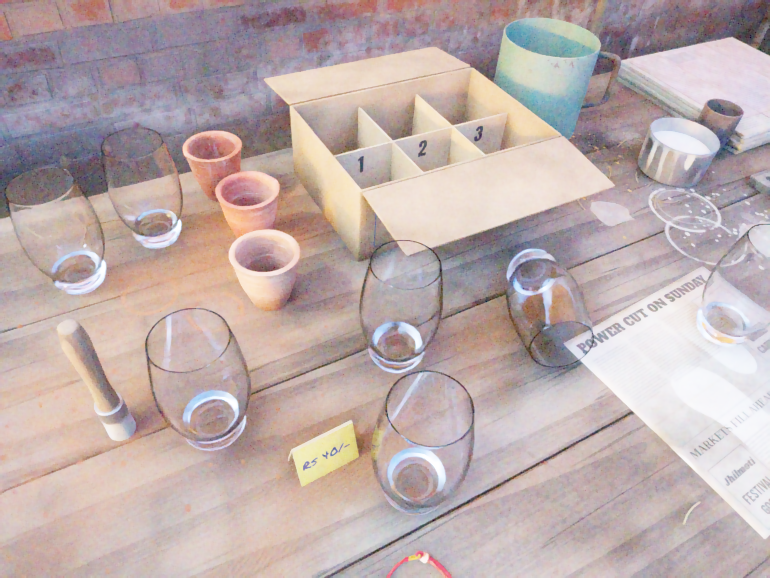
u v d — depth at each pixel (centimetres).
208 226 76.4
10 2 139.3
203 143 78.4
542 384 61.8
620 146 95.6
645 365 64.2
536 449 56.4
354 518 50.8
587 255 76.4
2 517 49.1
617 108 104.6
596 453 56.5
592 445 57.0
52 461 52.8
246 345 63.2
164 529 49.2
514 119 83.0
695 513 52.7
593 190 69.6
